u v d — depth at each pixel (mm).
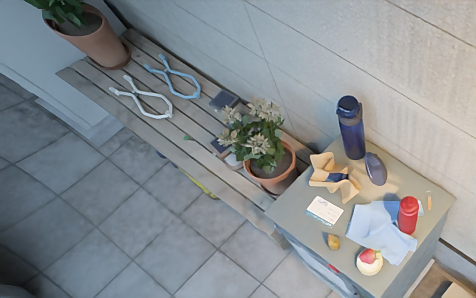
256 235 1894
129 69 1738
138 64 1776
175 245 1873
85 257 1848
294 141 1600
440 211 1142
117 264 1835
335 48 962
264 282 1807
